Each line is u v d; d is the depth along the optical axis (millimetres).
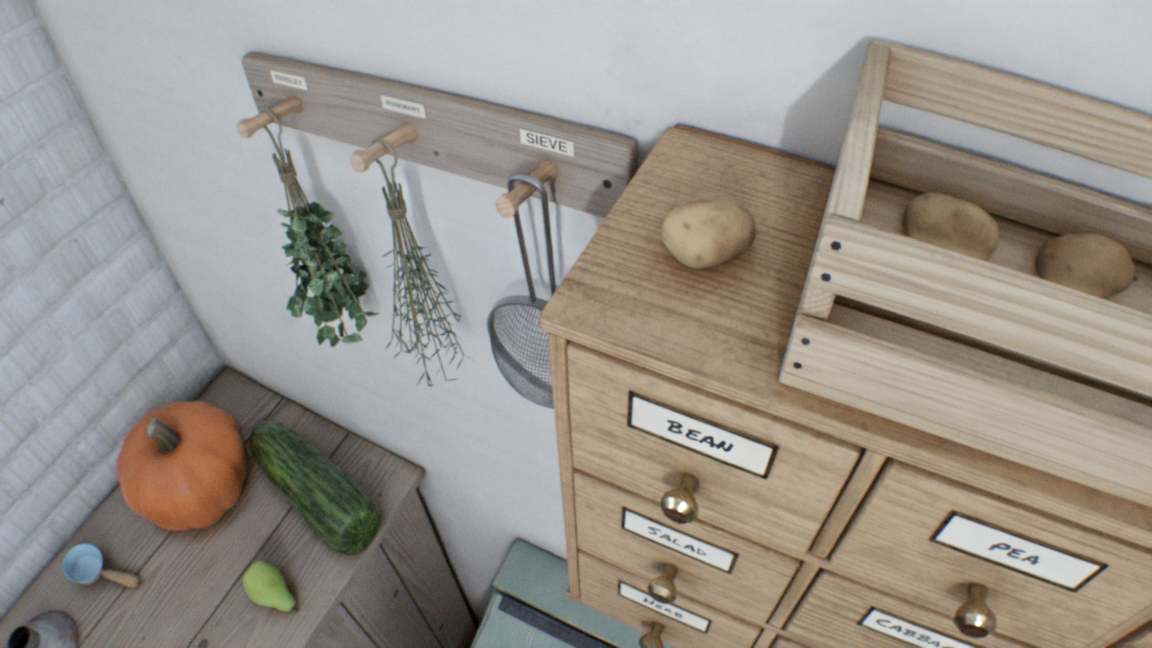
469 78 550
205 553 1046
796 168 450
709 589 484
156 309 1126
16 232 843
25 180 836
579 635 1071
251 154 771
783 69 429
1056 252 343
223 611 980
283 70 612
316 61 615
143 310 1100
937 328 338
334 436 1215
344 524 998
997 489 290
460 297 770
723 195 428
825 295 284
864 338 285
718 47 439
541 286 691
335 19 569
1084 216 370
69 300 957
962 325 252
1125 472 261
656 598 471
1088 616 315
